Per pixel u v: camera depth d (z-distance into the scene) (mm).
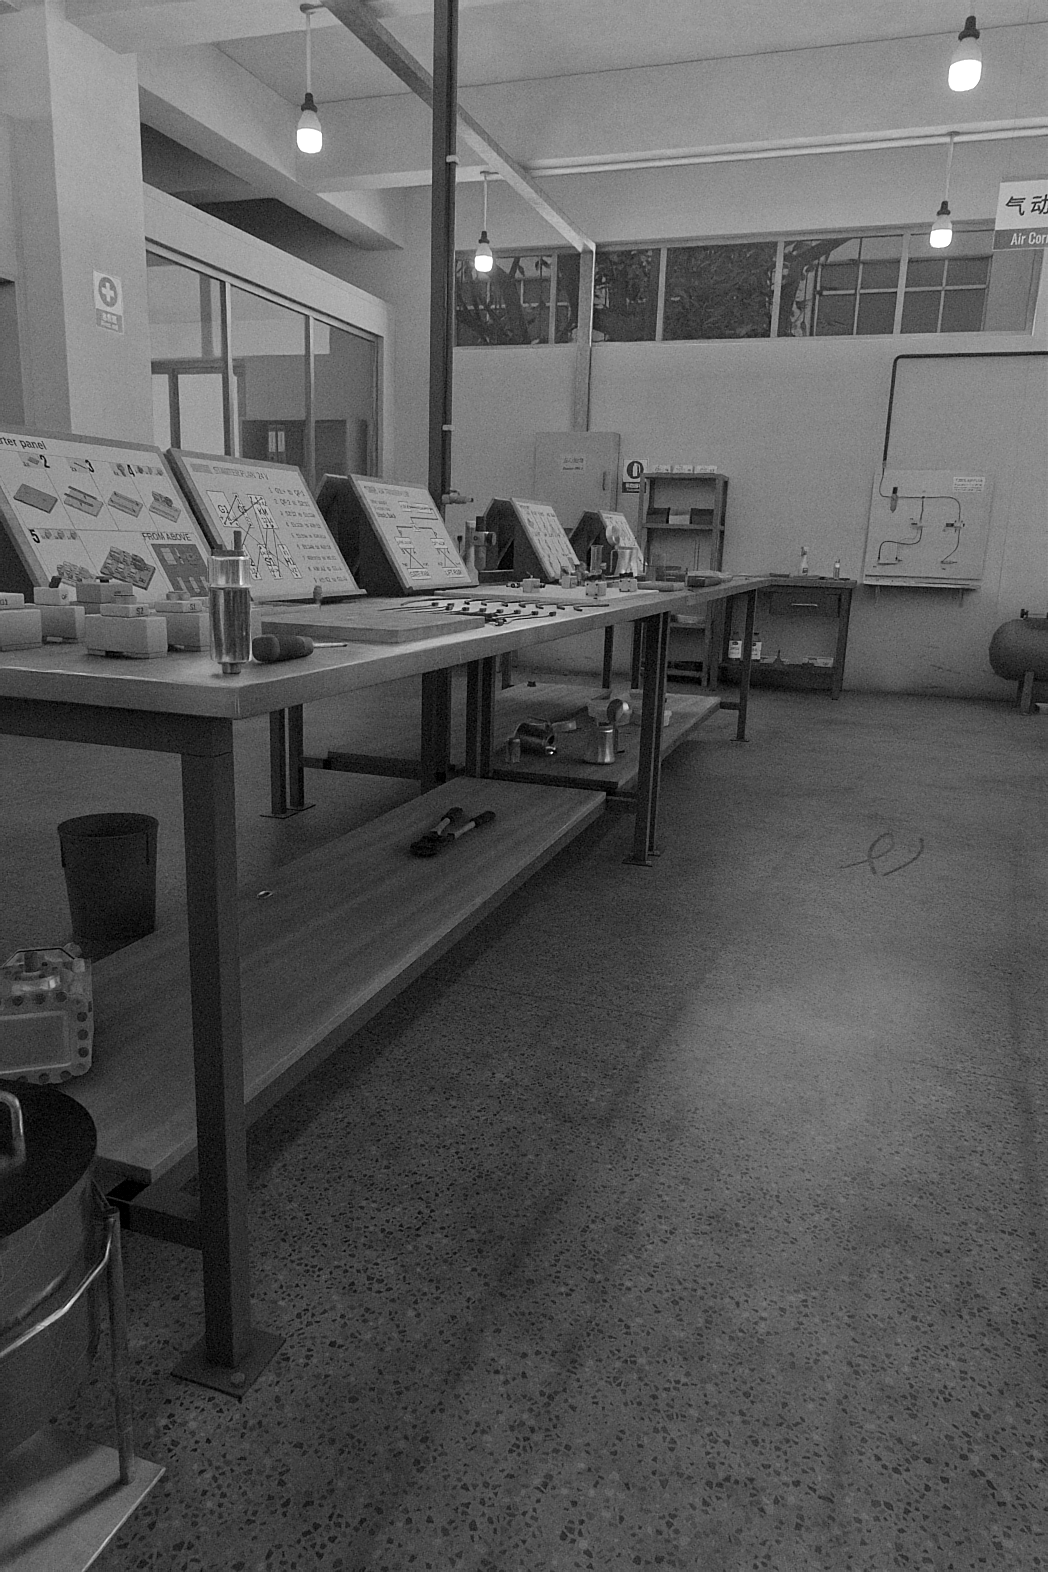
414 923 2165
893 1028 2263
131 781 4243
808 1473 1165
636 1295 1433
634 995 2386
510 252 7966
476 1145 1775
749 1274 1482
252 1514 1095
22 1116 1015
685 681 7958
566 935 2736
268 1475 1141
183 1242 1258
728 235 7408
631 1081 2003
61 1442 1166
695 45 5606
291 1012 1745
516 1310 1397
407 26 5502
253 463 2224
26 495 1583
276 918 2168
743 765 4951
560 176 7660
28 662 1148
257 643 1200
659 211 7489
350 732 5453
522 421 8121
